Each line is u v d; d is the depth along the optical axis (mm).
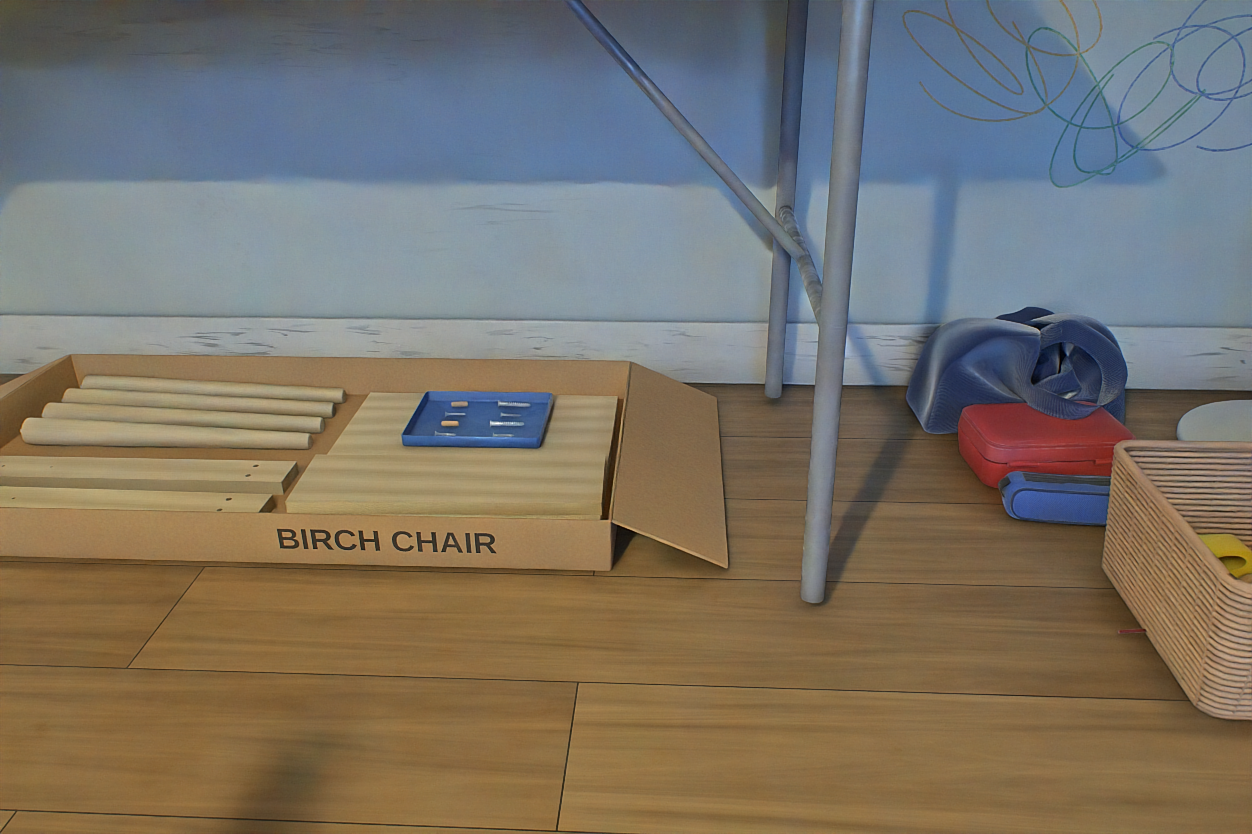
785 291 1540
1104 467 1358
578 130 1553
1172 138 1508
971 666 1038
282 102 1560
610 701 996
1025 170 1540
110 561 1232
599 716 976
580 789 892
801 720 969
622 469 1292
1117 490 1137
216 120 1578
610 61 1507
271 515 1196
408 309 1694
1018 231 1580
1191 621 973
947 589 1162
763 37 1480
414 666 1047
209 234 1658
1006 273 1610
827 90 1507
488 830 852
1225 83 1471
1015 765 913
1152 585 1059
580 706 990
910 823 854
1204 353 1638
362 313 1702
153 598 1161
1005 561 1213
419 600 1152
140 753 937
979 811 865
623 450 1339
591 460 1360
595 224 1614
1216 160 1518
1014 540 1255
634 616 1121
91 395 1592
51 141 1607
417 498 1271
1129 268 1595
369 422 1517
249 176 1613
